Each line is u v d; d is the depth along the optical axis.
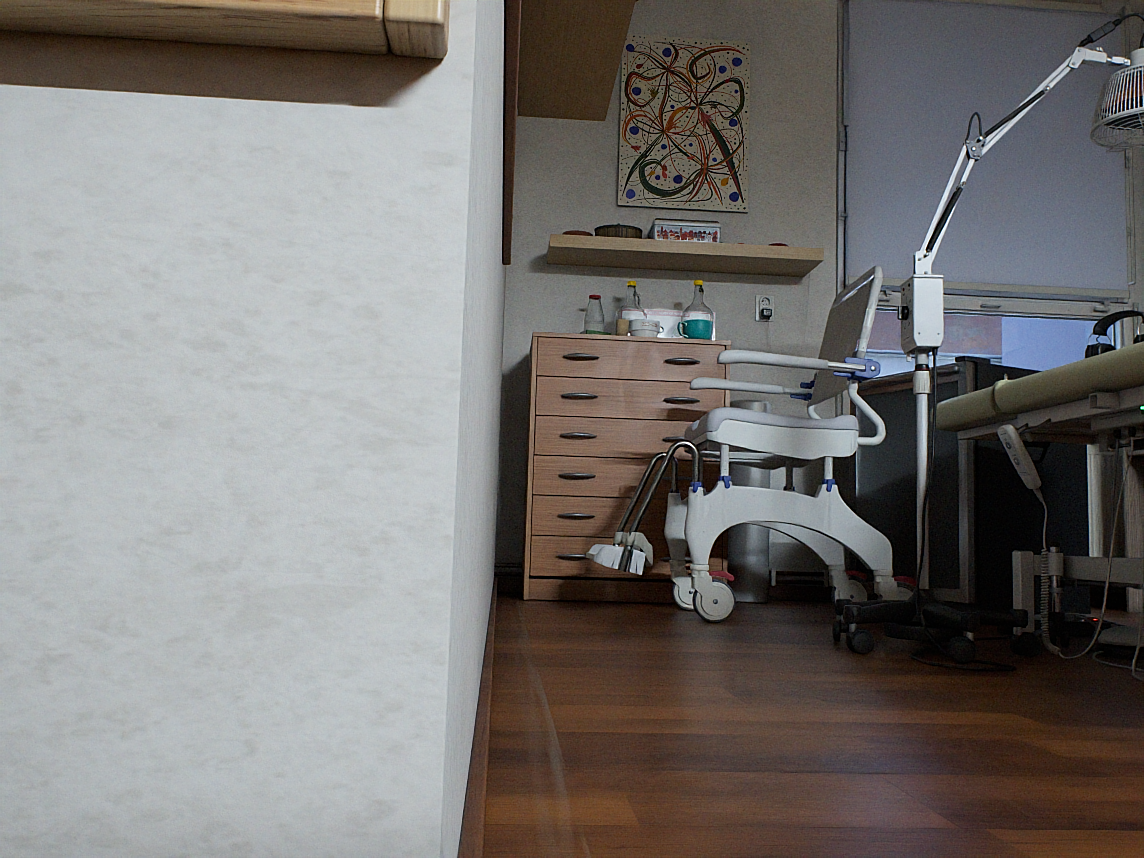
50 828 0.341
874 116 4.321
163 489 0.355
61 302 0.359
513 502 4.001
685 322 3.734
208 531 0.355
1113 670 1.983
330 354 0.365
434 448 0.364
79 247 0.362
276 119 0.372
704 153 4.185
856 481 3.578
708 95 4.212
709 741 1.165
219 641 0.352
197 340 0.362
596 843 0.766
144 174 0.366
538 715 1.298
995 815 0.882
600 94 2.513
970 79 4.373
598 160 4.170
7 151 0.363
